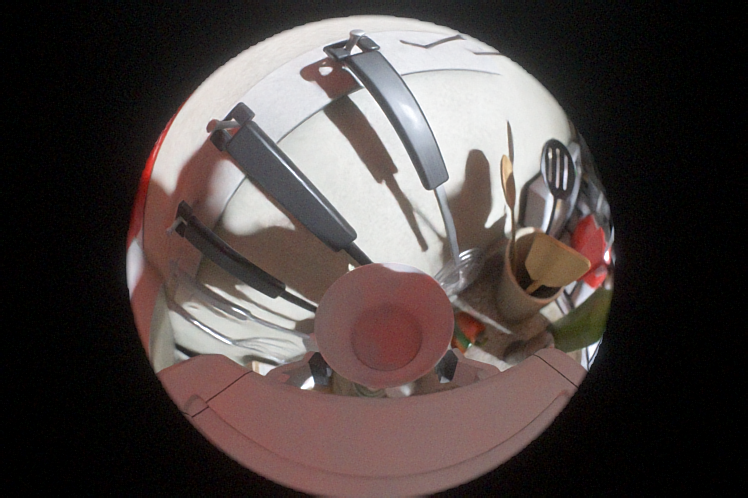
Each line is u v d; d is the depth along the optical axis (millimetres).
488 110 87
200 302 157
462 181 156
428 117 99
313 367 78
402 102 56
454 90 74
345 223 103
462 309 320
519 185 178
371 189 141
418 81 70
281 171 67
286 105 59
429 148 79
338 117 88
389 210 161
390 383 68
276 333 270
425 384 265
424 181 96
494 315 269
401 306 136
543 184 145
